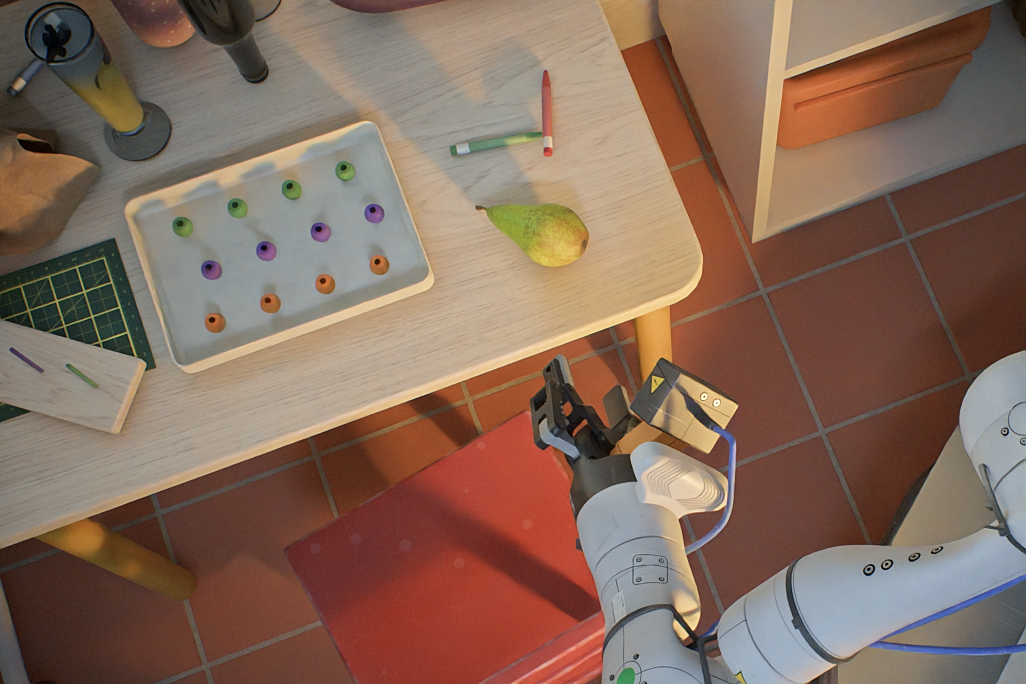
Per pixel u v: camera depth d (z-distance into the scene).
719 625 0.998
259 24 1.459
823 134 1.876
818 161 1.898
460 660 1.532
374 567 1.555
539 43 1.457
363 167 1.422
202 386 1.371
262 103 1.439
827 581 0.947
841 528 1.874
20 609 1.843
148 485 1.349
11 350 1.297
